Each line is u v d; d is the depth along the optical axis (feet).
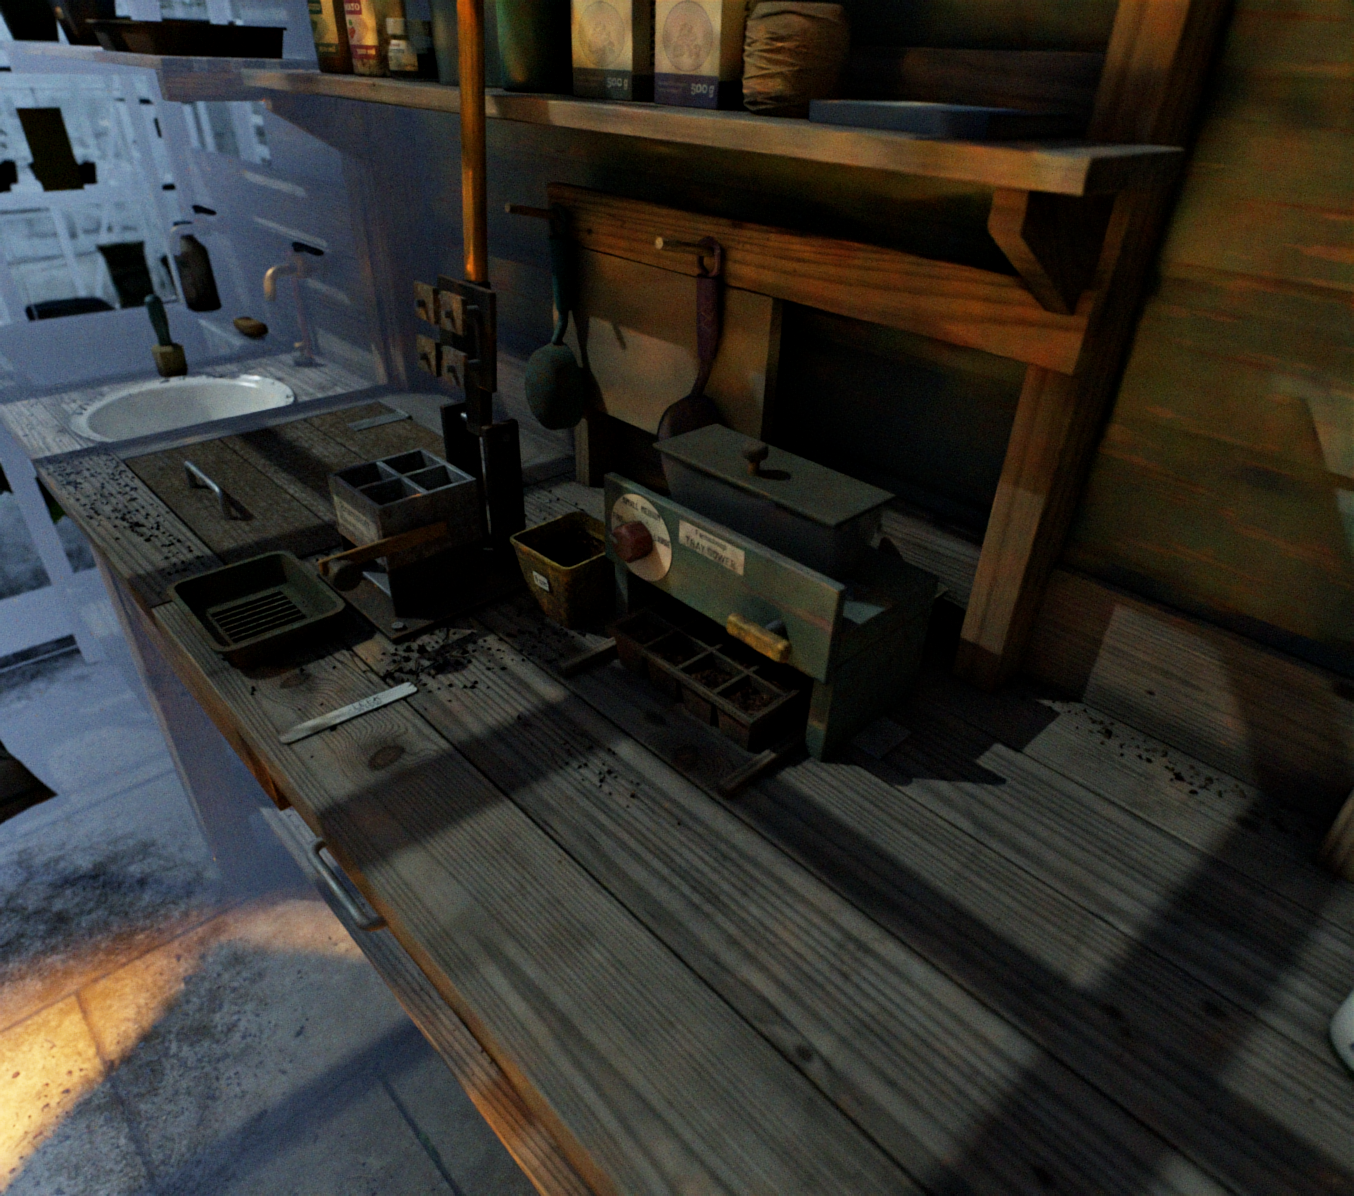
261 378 5.242
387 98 3.075
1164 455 2.344
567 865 2.066
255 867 5.395
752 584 2.275
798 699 2.488
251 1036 4.593
